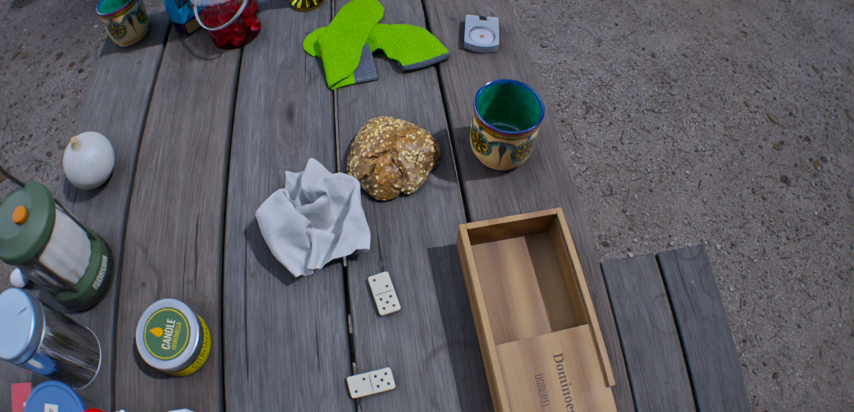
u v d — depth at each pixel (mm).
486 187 647
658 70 1798
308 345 545
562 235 570
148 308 509
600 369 489
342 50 741
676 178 1555
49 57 1857
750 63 1865
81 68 1797
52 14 2031
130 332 541
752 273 1388
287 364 534
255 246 603
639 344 854
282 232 565
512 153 612
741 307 1333
